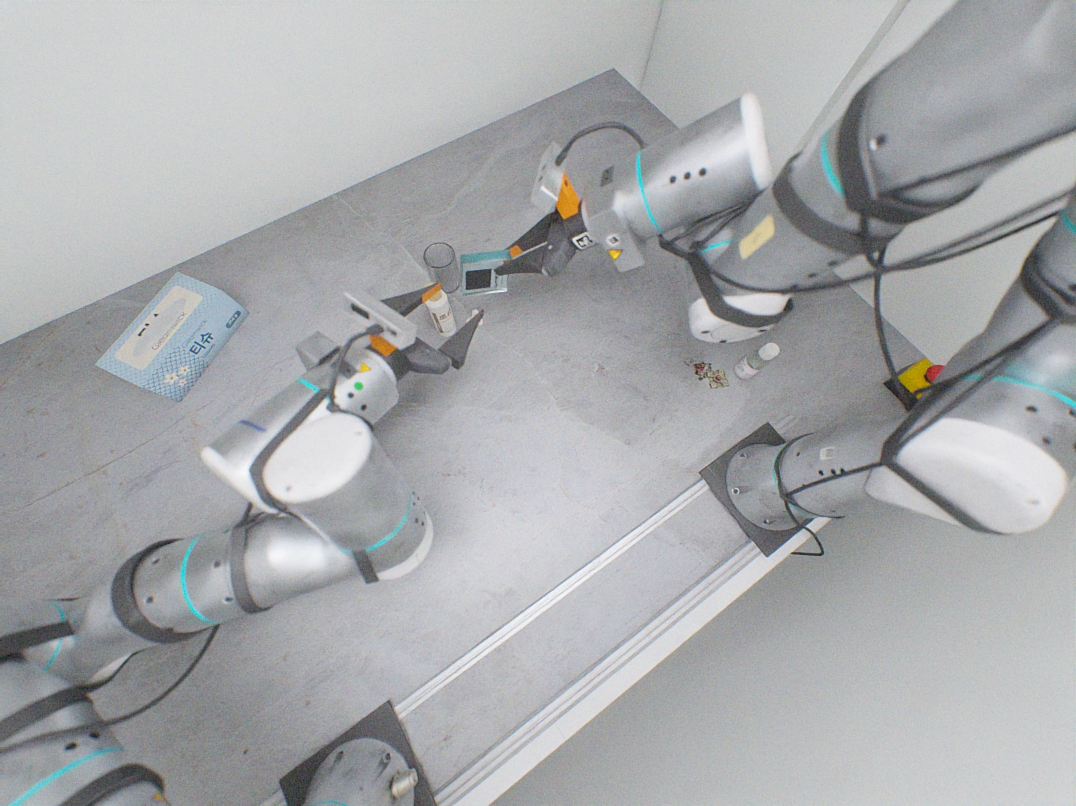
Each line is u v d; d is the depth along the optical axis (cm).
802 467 56.0
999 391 36.3
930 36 23.8
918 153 25.5
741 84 110.3
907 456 38.3
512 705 64.3
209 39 71.1
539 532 73.2
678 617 68.8
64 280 88.4
